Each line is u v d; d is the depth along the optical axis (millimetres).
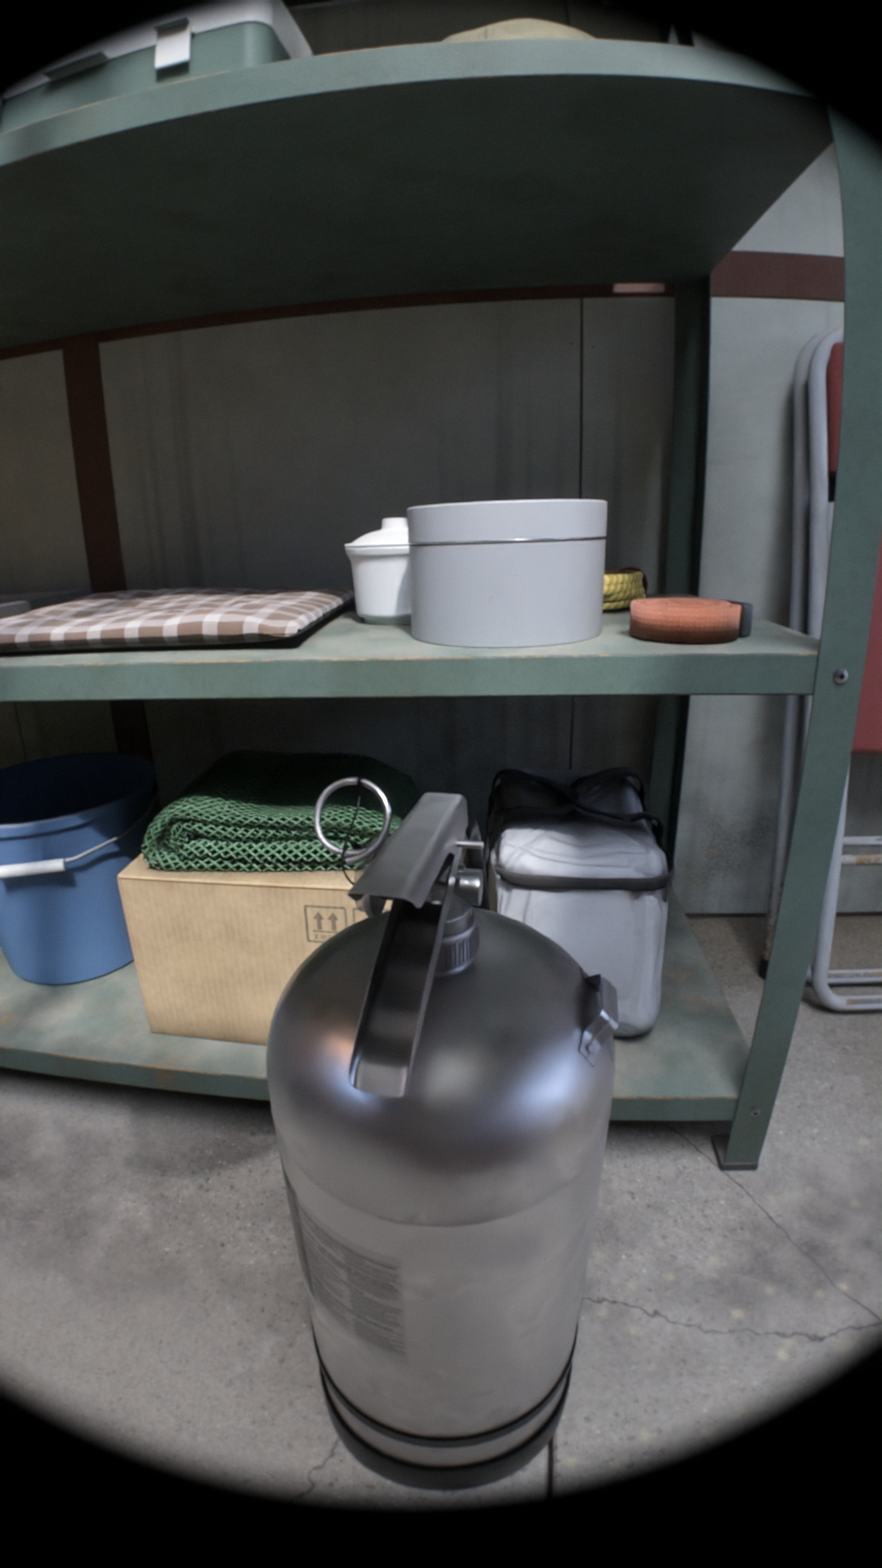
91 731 1075
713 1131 666
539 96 393
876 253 374
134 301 758
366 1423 347
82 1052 680
